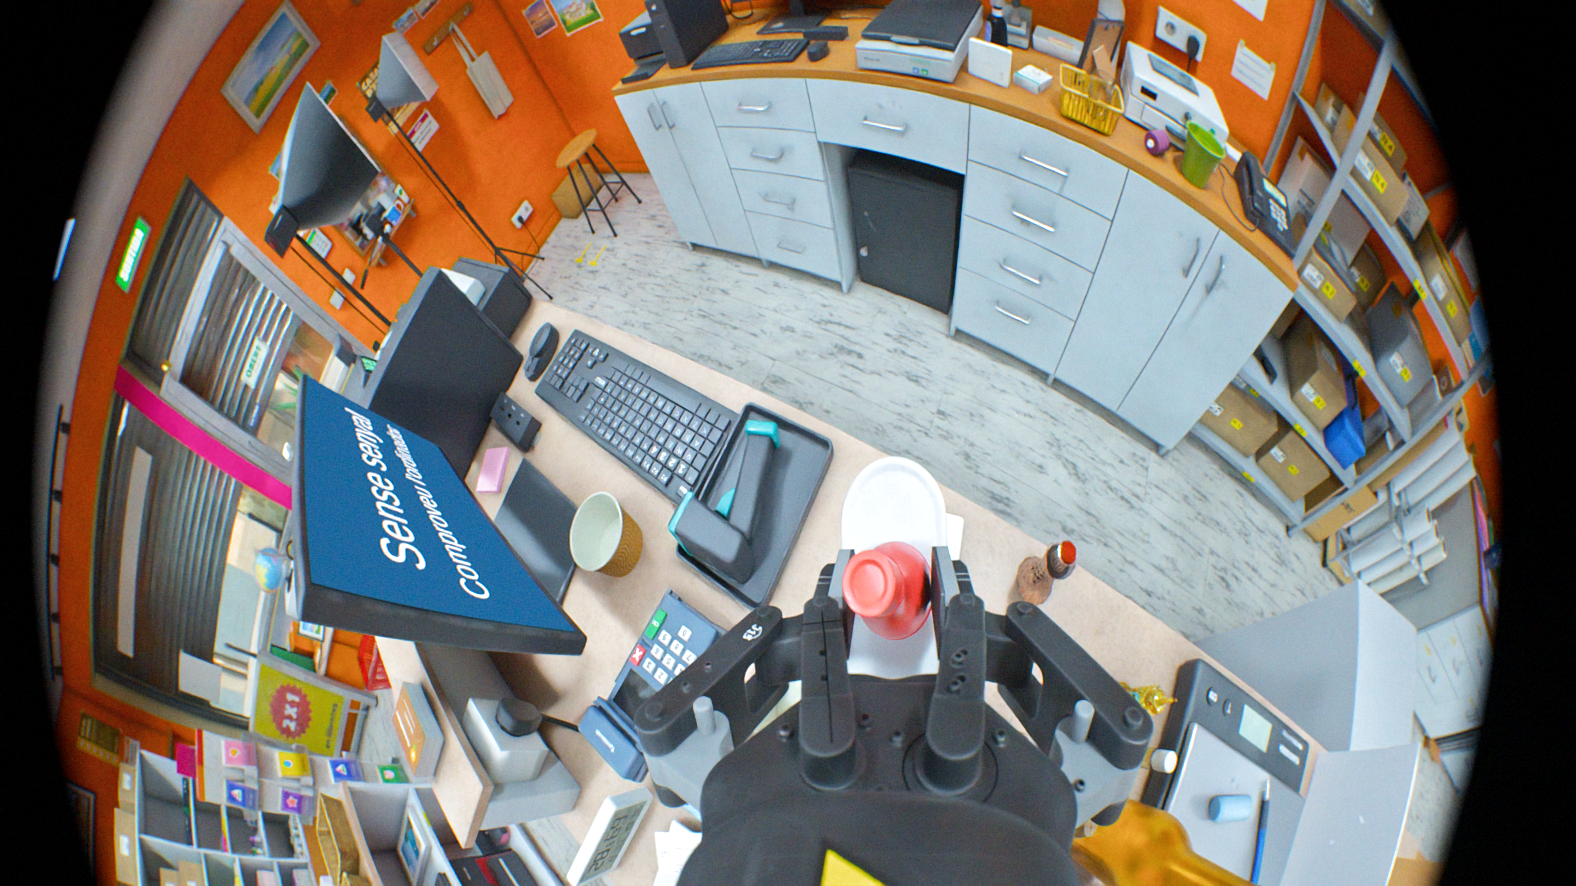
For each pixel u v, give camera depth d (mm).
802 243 1644
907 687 99
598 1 1462
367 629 211
